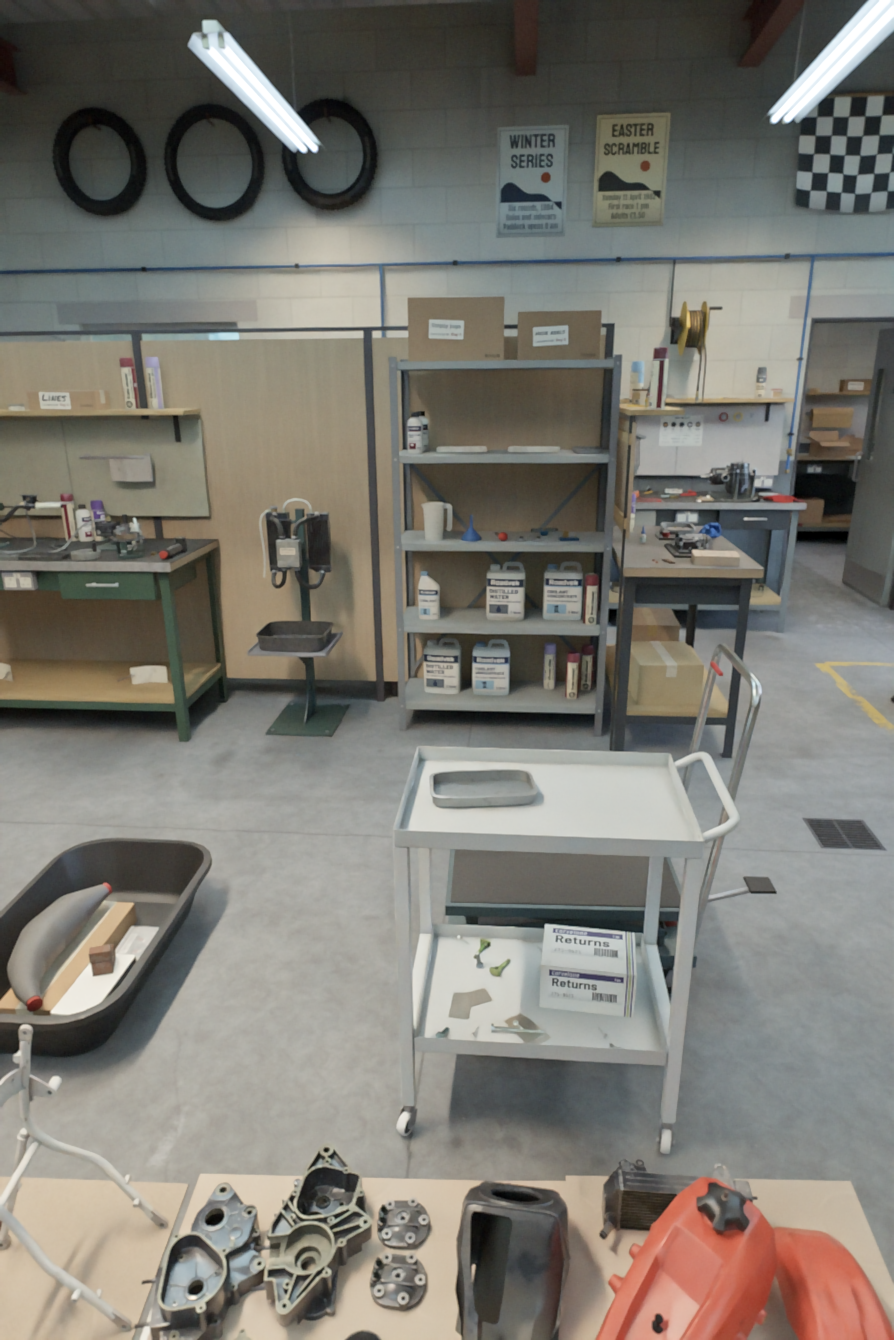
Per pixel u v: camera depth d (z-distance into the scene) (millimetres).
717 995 2397
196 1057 2190
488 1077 2119
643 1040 1904
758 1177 1847
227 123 5677
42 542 4340
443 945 2233
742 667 2216
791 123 5401
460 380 4066
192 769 3843
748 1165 1875
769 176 5507
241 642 4611
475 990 2065
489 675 4251
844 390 8956
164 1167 1882
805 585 7241
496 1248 1695
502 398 4076
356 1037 2253
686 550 3889
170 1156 1908
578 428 4091
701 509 5663
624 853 1673
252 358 4115
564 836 1672
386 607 4473
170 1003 2383
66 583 3899
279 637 3961
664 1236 1473
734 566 3638
